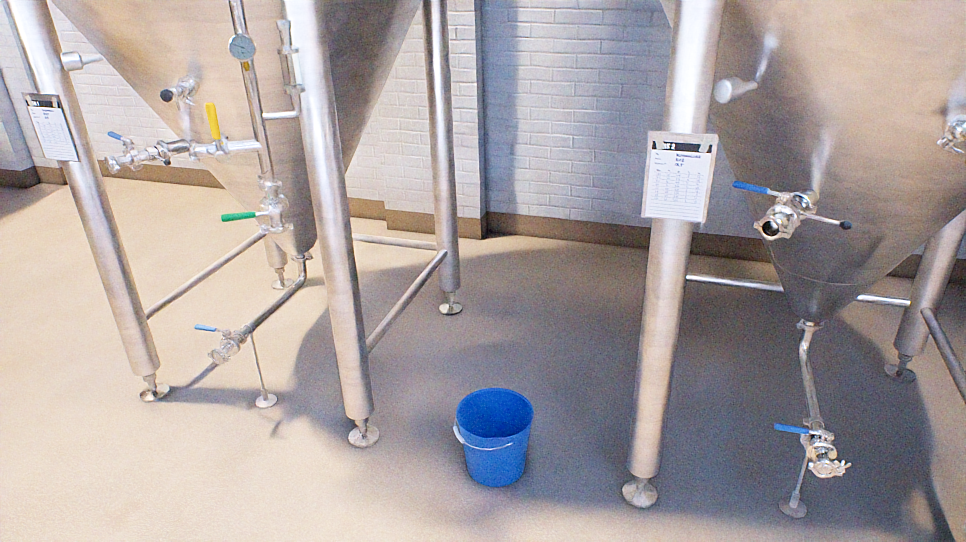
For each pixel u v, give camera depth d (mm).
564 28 3653
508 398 2526
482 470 2397
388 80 3967
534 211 4222
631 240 4116
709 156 1698
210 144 1846
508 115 3980
